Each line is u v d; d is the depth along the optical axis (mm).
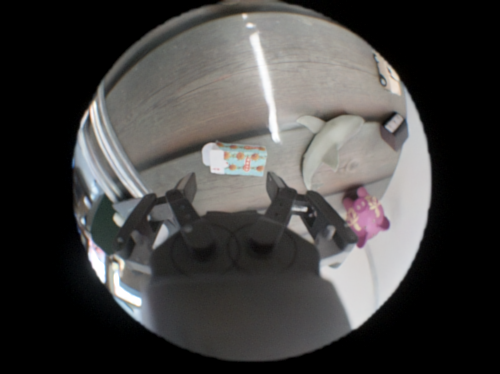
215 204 295
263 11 67
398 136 132
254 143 205
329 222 74
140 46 65
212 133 190
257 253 54
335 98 155
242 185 261
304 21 74
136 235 53
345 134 157
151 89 131
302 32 91
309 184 223
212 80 140
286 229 70
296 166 237
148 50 82
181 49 102
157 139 186
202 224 58
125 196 271
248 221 75
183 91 144
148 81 121
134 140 179
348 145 208
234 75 139
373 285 274
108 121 135
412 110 92
